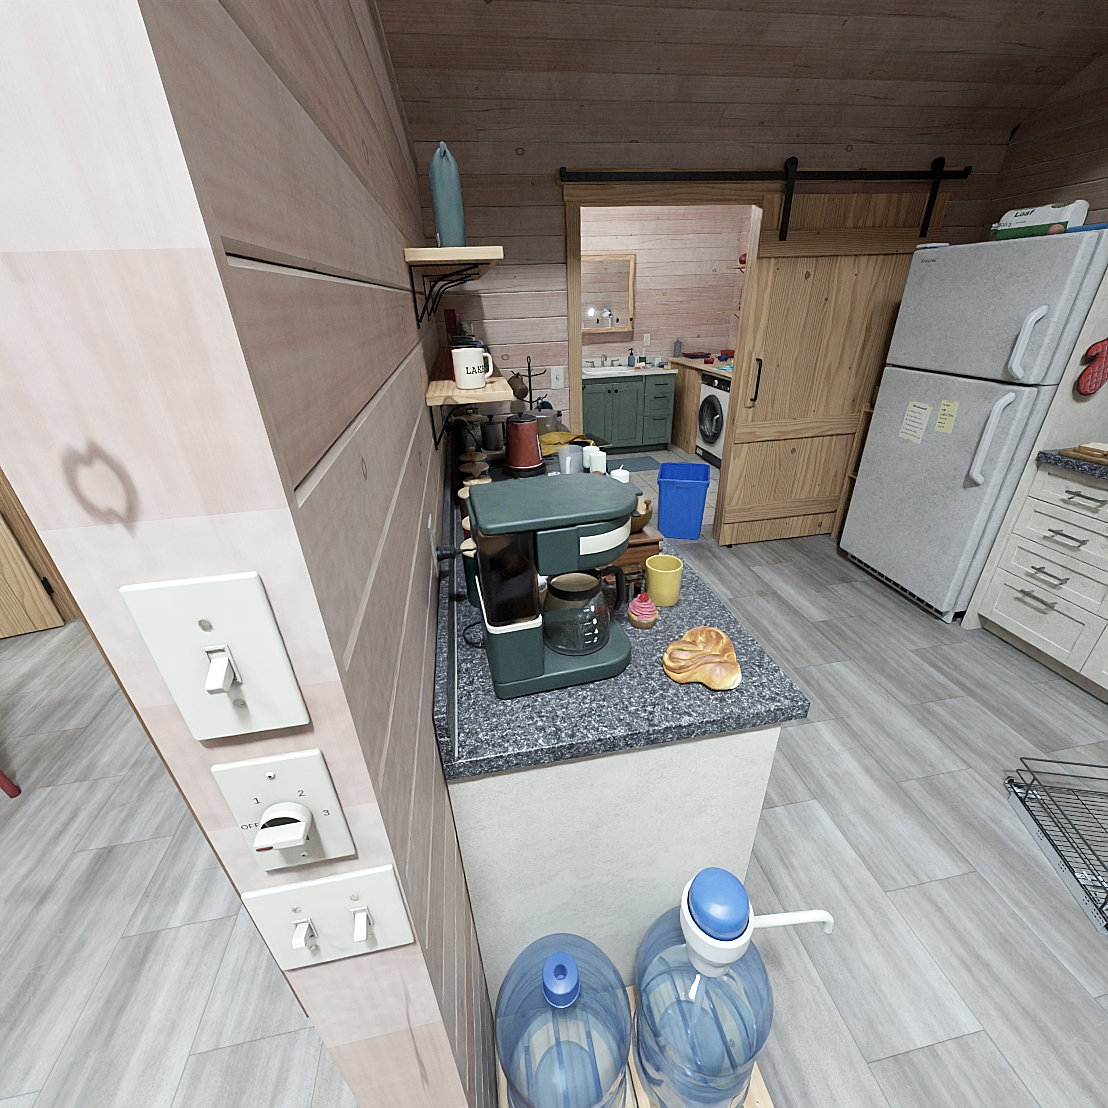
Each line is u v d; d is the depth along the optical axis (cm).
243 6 28.6
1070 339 190.6
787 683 90.3
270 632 29.3
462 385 132.1
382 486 54.7
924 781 173.8
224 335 22.9
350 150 58.7
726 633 104.1
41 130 18.9
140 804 176.5
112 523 25.6
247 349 23.9
